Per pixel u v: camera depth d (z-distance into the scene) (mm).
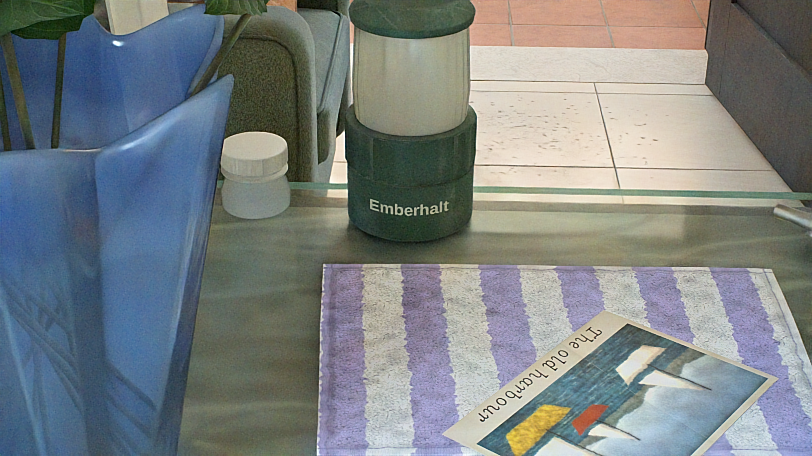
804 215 817
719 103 3044
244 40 1714
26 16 379
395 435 641
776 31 2708
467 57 792
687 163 2758
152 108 789
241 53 1713
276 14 1748
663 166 2744
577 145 2833
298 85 1741
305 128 1780
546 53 3314
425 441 637
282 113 1750
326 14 2284
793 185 2620
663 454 628
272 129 1757
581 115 2976
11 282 549
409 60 768
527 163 2752
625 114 2983
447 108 789
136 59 781
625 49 3343
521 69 3216
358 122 809
